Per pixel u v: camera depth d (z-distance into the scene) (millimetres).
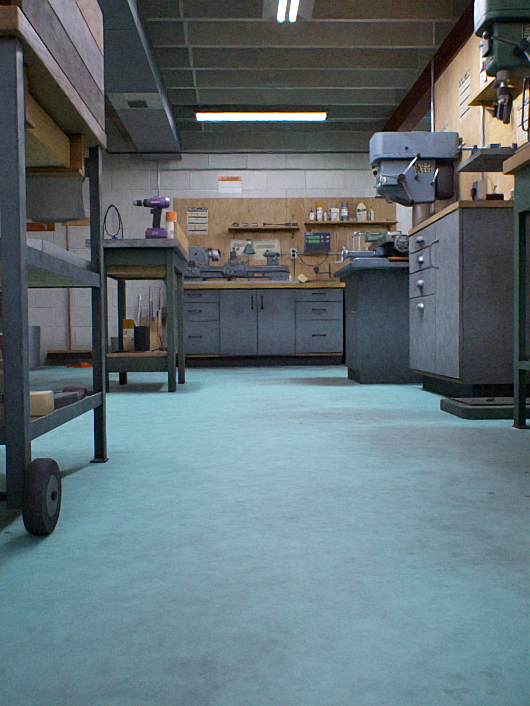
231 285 6448
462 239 2986
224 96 5967
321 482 1480
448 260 3125
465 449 1870
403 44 4792
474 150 2602
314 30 4770
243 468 1641
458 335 2994
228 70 5560
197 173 7059
